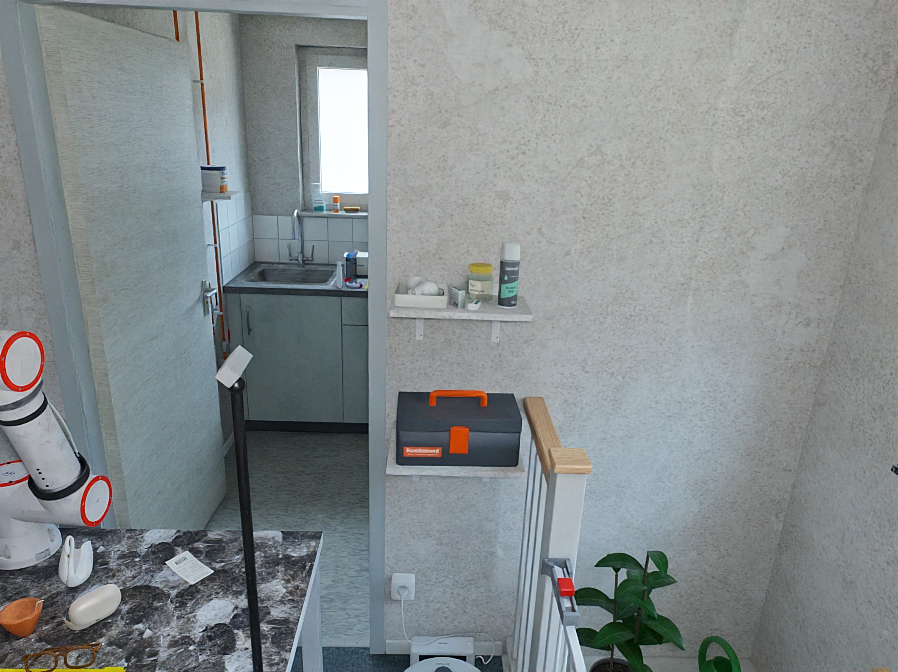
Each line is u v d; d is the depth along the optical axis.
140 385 2.200
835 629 1.816
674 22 1.595
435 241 1.764
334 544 2.788
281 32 3.537
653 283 1.817
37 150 1.651
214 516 2.946
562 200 1.735
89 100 1.829
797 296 1.840
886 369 1.645
